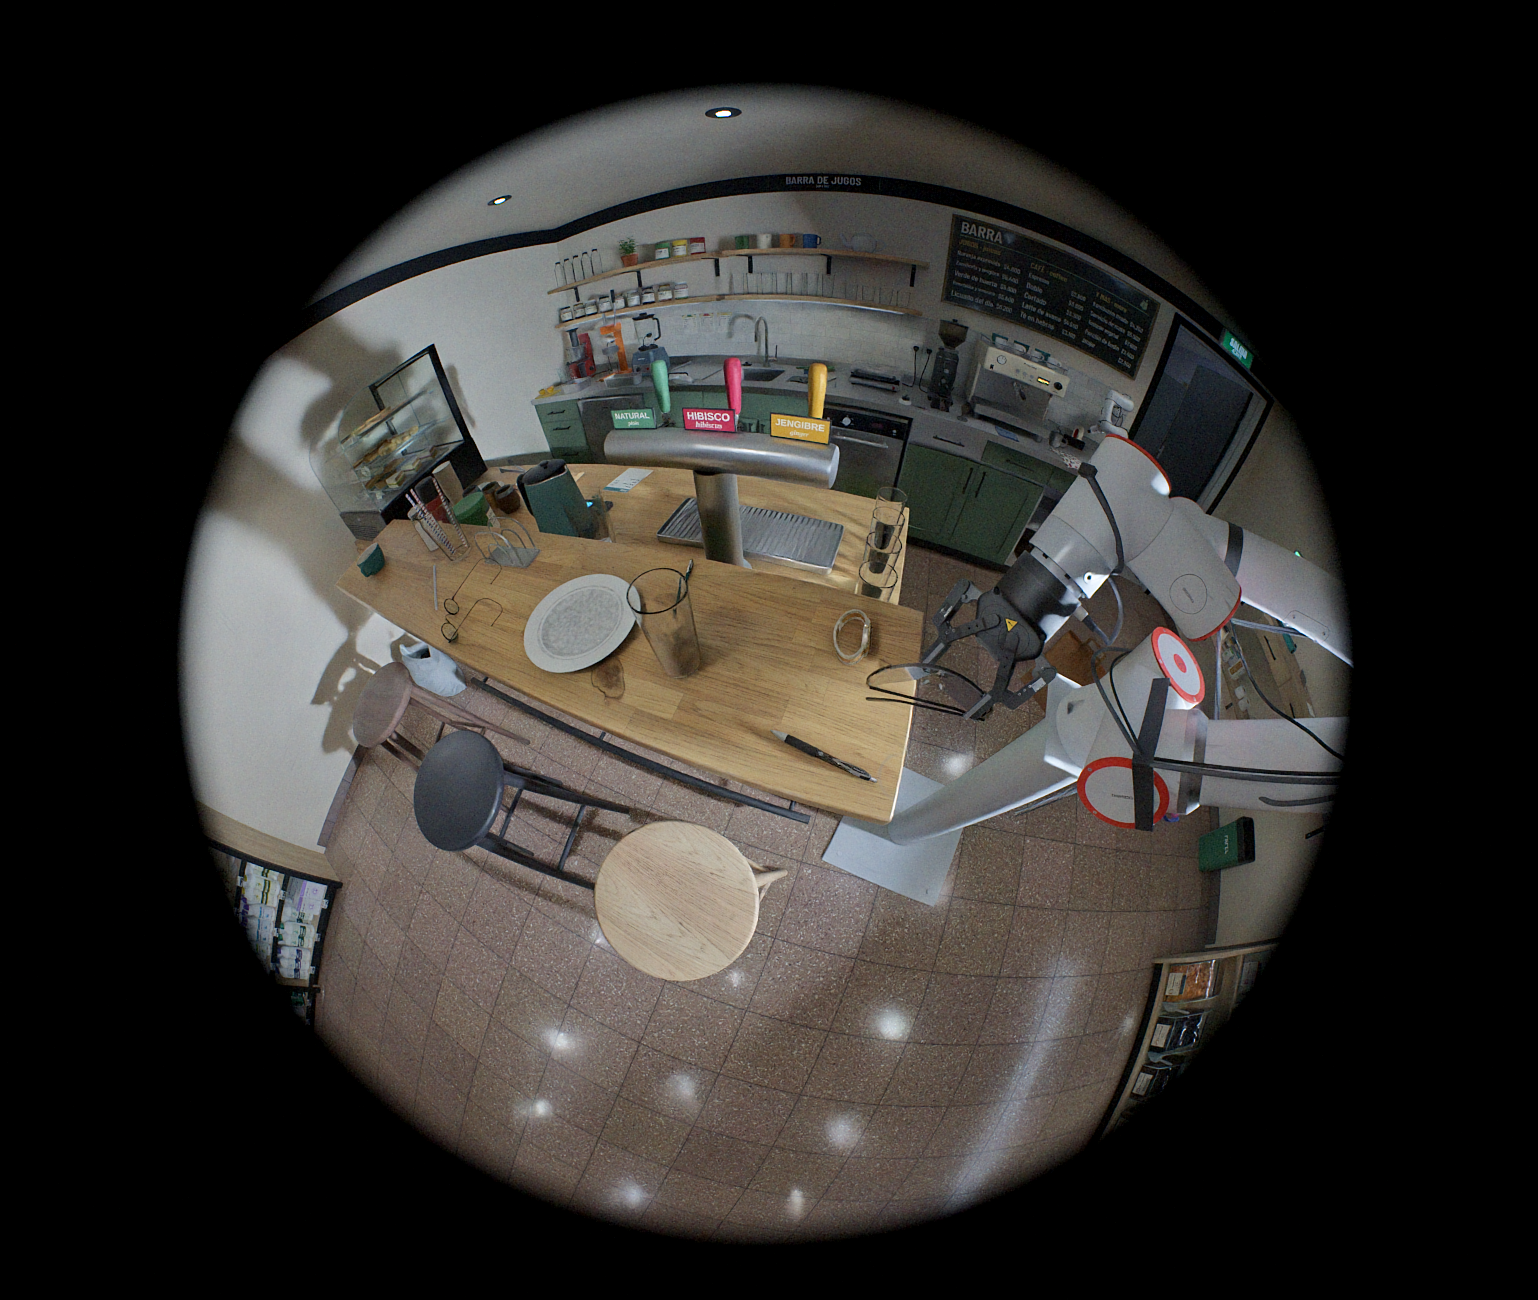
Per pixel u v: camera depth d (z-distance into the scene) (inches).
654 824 26.60
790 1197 15.25
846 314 60.78
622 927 22.10
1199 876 36.38
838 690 19.06
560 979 38.32
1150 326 28.03
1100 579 9.21
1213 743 7.04
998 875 46.60
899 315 56.98
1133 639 72.02
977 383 56.48
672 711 18.51
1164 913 35.06
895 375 60.99
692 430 21.05
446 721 50.09
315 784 40.95
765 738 17.70
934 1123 23.05
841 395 60.96
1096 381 47.58
